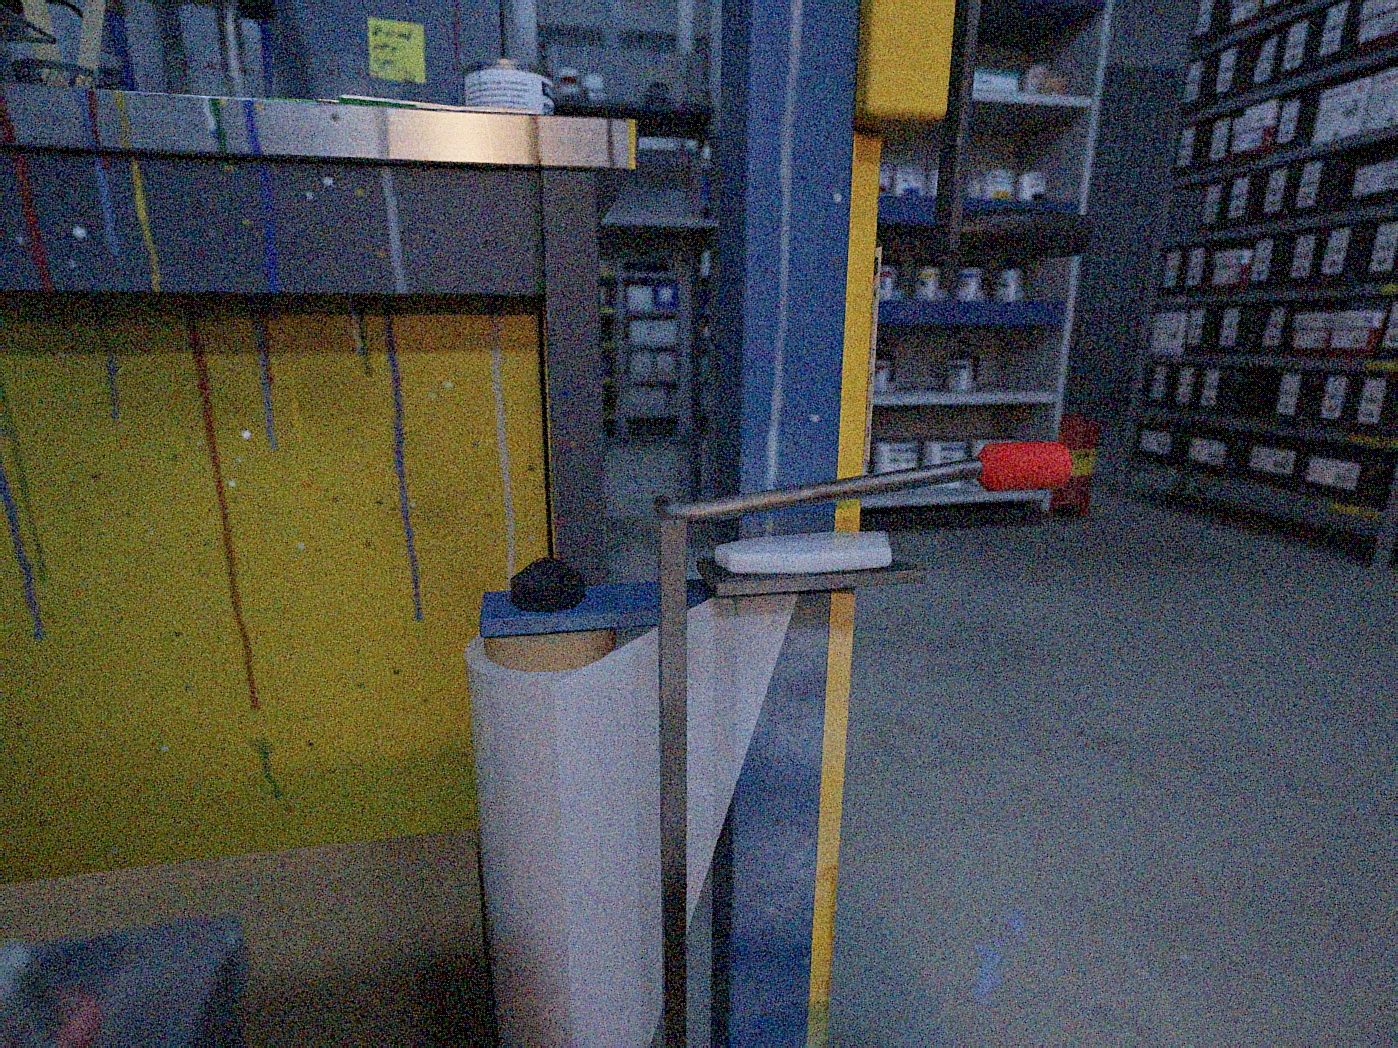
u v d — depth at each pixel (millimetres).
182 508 606
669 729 434
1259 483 2917
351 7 1103
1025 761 1400
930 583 2387
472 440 637
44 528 591
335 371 603
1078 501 3199
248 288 529
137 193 503
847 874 1110
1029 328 3095
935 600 2237
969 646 1912
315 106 504
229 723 657
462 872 580
